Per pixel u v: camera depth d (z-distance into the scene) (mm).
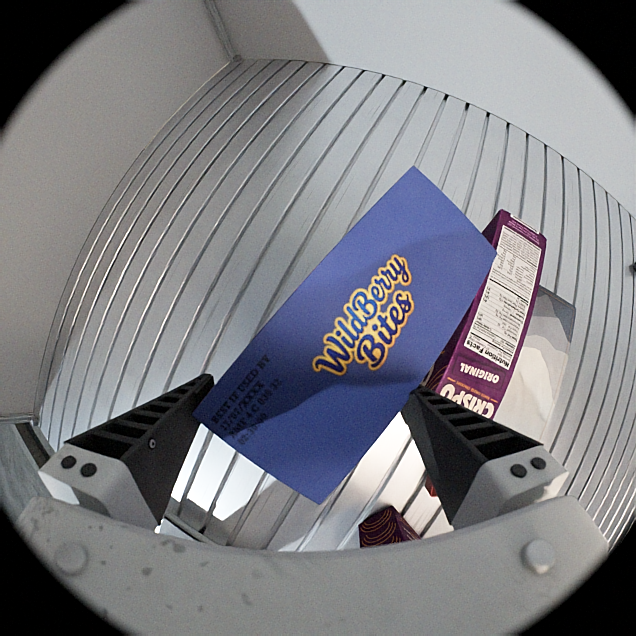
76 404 396
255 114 459
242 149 442
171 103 471
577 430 304
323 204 404
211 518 340
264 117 454
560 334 329
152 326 400
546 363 326
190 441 82
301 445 88
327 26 362
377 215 100
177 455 70
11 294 304
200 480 352
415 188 104
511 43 226
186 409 81
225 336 384
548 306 339
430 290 101
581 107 244
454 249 105
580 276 341
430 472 74
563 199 373
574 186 367
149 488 51
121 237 442
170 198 441
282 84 478
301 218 403
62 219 374
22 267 316
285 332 90
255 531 331
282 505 336
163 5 237
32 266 341
